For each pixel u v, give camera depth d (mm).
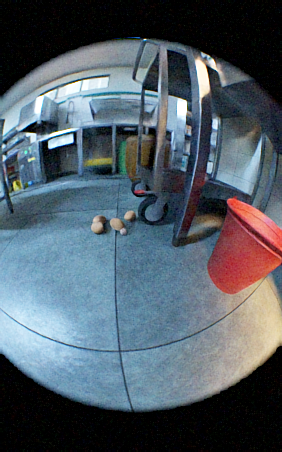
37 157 1053
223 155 596
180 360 75
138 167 580
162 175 297
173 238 335
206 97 84
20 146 1088
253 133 226
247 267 126
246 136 298
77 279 224
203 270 262
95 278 236
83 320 144
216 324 126
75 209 538
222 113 317
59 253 283
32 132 942
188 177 229
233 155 495
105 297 198
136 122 1549
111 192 793
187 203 249
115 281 236
